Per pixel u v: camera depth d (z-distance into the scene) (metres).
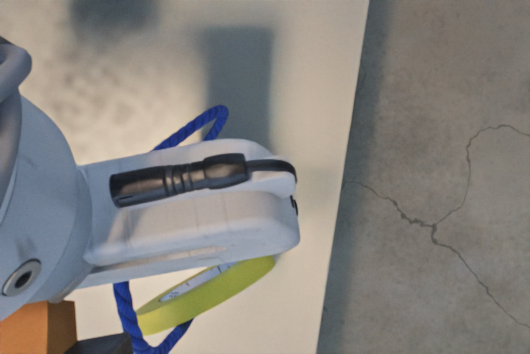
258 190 0.190
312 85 0.553
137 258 0.201
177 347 0.543
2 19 0.558
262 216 0.188
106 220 0.187
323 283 0.544
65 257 0.194
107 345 0.187
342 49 0.554
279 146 0.550
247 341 0.542
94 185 0.192
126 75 0.555
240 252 0.225
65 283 0.191
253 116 0.552
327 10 0.556
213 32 0.556
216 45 0.555
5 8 0.559
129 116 0.553
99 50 0.556
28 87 0.555
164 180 0.172
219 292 0.418
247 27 0.556
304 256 0.546
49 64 0.556
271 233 0.199
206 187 0.174
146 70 0.555
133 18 0.557
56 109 0.554
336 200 0.548
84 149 0.552
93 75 0.555
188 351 0.542
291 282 0.545
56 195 0.149
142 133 0.552
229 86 0.553
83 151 0.552
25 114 0.143
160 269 0.233
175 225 0.184
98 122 0.553
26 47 0.557
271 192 0.196
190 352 0.542
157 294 0.545
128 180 0.172
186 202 0.186
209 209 0.185
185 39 0.556
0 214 0.125
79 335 0.544
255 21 0.556
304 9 0.556
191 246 0.194
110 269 0.218
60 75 0.555
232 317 0.543
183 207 0.186
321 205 0.548
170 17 0.557
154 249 0.189
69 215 0.157
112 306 0.545
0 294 0.140
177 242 0.186
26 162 0.135
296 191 0.548
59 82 0.555
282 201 0.209
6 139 0.118
